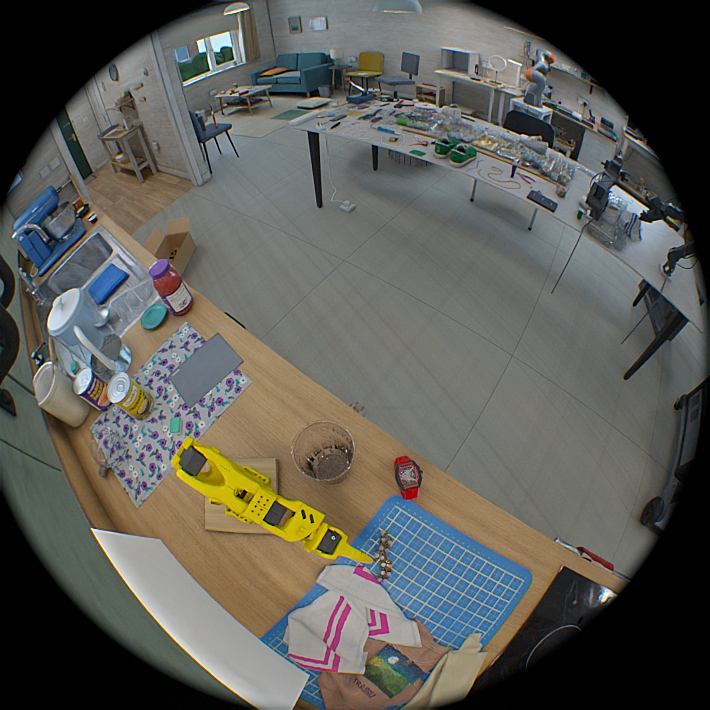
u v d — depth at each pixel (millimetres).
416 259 2120
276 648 415
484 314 1859
